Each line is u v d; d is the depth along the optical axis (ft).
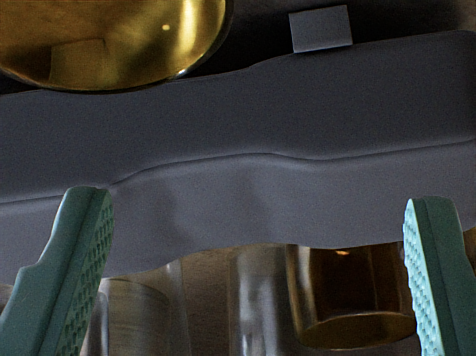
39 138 1.194
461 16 1.270
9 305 0.604
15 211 1.170
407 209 0.727
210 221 1.286
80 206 0.703
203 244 1.380
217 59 1.321
